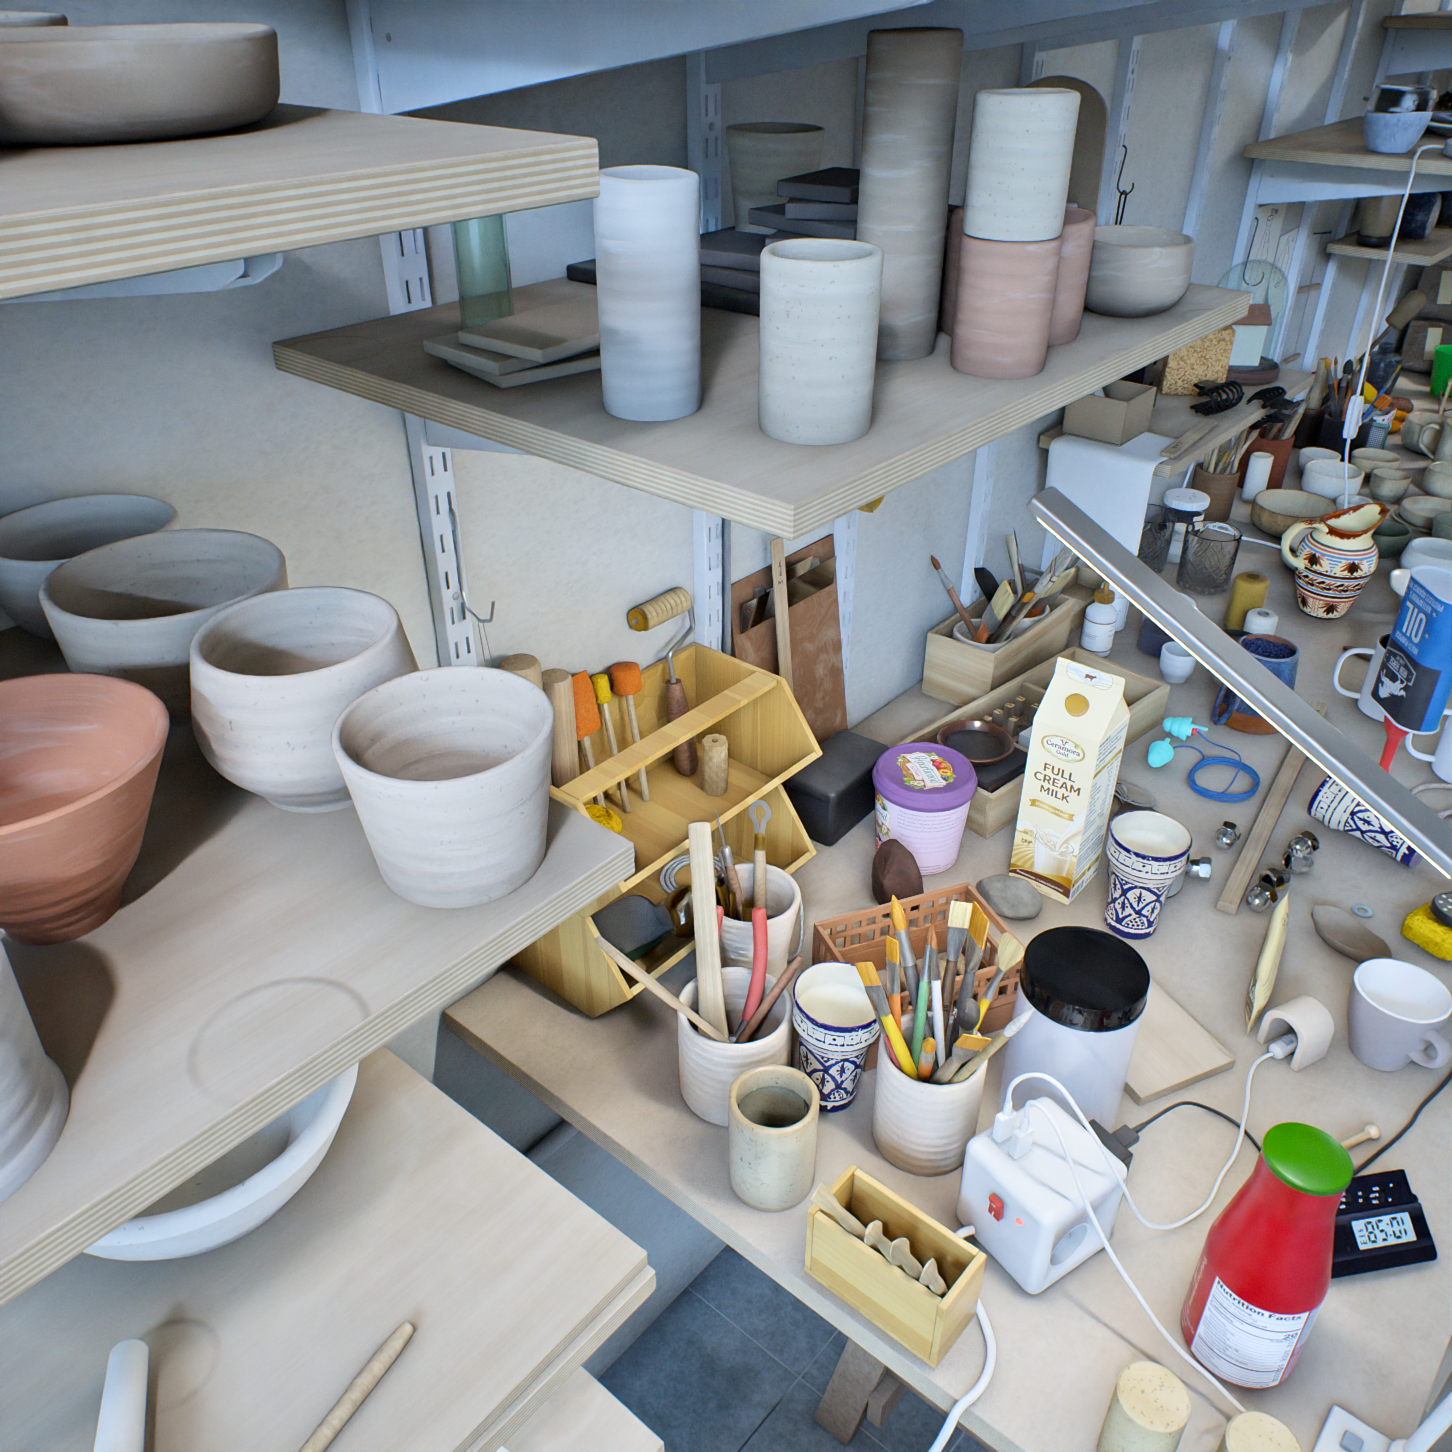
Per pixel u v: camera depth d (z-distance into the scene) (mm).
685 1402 1696
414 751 545
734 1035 1071
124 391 747
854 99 1175
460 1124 795
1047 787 1258
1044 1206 879
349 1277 703
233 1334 673
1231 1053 1127
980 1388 852
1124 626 1855
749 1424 1670
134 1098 424
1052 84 1254
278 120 440
